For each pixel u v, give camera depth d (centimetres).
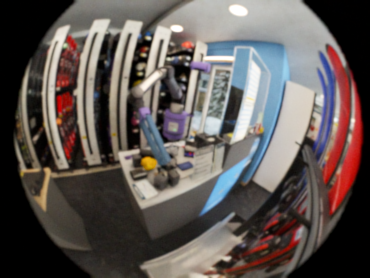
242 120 78.3
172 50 223.1
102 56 100.3
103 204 97.3
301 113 112.5
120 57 113.9
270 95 132.4
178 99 141.3
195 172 70.1
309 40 35.8
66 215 32.6
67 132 122.6
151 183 62.6
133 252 55.8
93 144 135.0
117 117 143.9
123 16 94.3
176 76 256.9
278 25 54.3
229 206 137.3
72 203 69.1
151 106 172.6
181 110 148.6
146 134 64.6
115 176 149.3
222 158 85.6
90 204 86.5
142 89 62.4
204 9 78.4
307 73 114.8
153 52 139.7
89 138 123.4
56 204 26.1
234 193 162.4
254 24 79.1
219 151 80.1
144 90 64.6
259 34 98.0
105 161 160.9
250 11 55.9
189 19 109.9
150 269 37.2
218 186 102.1
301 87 103.3
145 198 49.8
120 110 148.4
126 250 54.8
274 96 127.8
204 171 75.1
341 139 7.4
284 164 141.7
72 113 151.4
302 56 79.9
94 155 140.5
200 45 180.0
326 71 13.6
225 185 117.8
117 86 131.0
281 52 97.2
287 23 39.9
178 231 95.6
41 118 78.8
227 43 164.3
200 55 191.2
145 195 51.5
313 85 138.1
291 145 131.7
